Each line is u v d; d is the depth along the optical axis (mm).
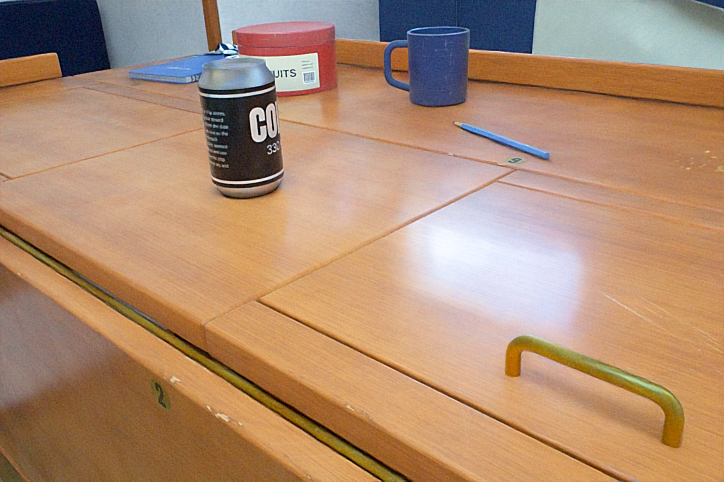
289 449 339
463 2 1660
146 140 800
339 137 770
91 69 1872
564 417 312
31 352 598
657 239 482
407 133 772
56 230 554
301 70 977
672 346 360
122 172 689
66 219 576
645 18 1360
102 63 1891
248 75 558
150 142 795
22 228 587
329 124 826
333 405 335
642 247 471
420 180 622
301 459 332
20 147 799
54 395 592
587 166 635
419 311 406
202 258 490
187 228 544
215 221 555
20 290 556
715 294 407
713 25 1283
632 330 376
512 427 313
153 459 466
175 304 430
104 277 492
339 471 324
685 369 341
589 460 288
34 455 736
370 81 1064
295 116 872
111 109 965
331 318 404
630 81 865
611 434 300
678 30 1331
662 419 308
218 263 481
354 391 338
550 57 932
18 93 1112
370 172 650
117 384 466
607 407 317
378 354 367
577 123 777
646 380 293
